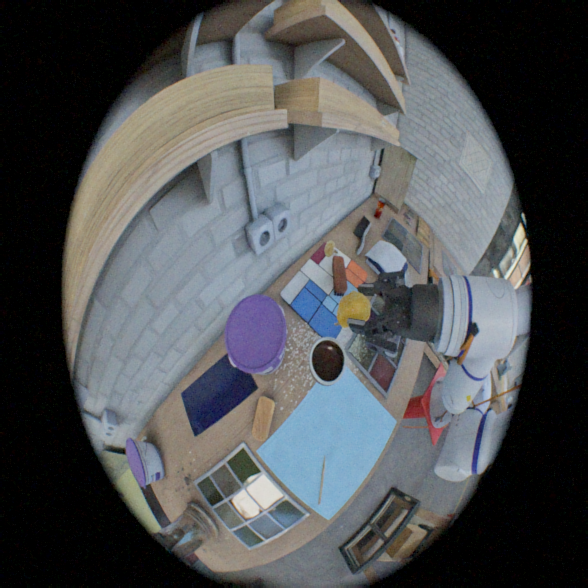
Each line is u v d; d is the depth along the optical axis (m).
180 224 0.218
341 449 0.310
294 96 0.158
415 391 1.036
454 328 0.093
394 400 0.364
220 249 0.341
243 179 0.283
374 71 0.125
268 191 0.360
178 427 0.294
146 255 0.171
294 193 0.439
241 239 0.380
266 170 0.316
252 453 0.302
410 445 0.761
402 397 0.363
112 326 0.111
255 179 0.311
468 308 0.076
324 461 0.292
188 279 0.297
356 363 0.432
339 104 0.166
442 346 0.113
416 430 0.823
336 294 0.560
